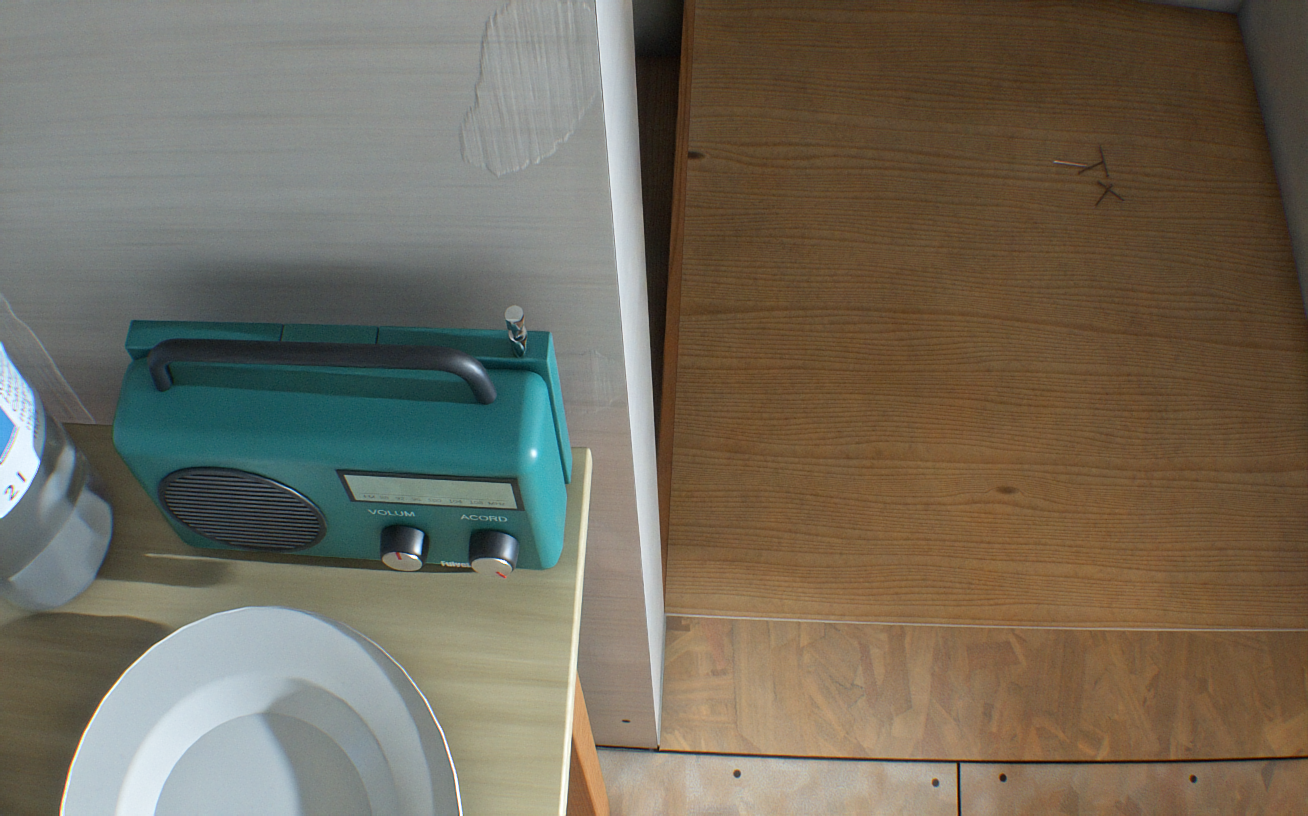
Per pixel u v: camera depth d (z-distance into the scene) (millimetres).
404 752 687
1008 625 1511
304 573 760
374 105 592
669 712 1478
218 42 558
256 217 668
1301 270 1703
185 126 607
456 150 617
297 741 705
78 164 633
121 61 568
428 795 676
